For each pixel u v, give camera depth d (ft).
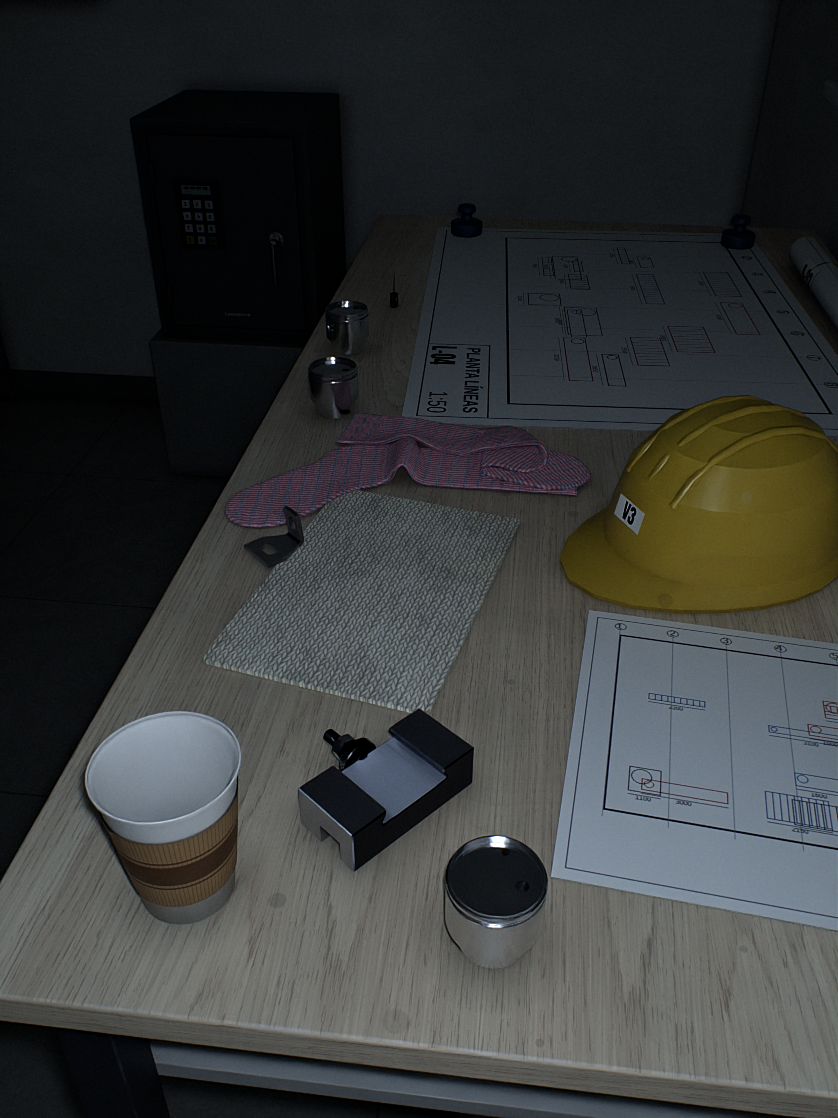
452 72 8.628
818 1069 1.776
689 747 2.437
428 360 4.441
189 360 8.832
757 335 4.701
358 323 4.403
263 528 3.277
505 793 2.318
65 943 1.985
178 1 8.573
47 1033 4.880
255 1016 1.857
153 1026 1.881
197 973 1.931
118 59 8.898
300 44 8.649
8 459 9.794
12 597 7.885
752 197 8.555
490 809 2.277
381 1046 1.823
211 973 1.931
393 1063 1.852
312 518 3.330
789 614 2.894
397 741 2.345
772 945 1.985
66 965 1.944
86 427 10.382
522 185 9.092
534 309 4.986
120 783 1.995
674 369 4.364
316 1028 1.838
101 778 1.927
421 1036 1.825
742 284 5.311
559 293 5.185
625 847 2.182
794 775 2.361
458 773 2.276
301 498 3.408
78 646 7.377
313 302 8.487
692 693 2.601
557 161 8.938
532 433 3.856
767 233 6.121
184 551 8.440
